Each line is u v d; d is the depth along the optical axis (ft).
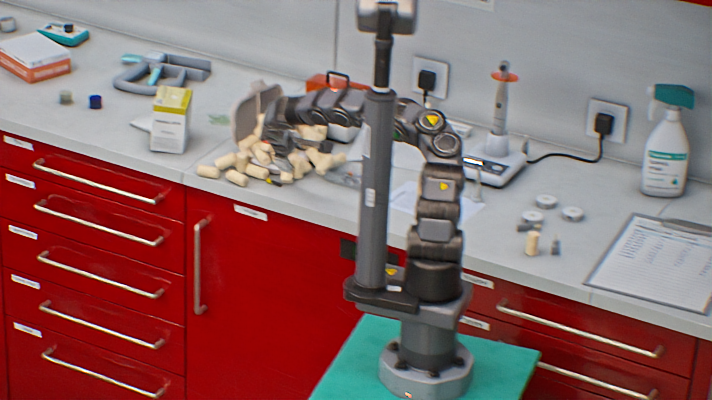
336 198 11.929
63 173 12.709
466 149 12.620
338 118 10.526
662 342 10.880
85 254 13.084
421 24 12.884
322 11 13.274
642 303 10.831
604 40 12.203
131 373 13.345
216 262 12.461
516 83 12.684
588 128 12.503
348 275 11.907
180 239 12.546
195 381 13.038
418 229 10.037
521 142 12.737
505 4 12.474
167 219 12.531
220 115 13.022
